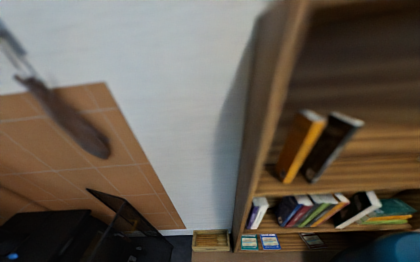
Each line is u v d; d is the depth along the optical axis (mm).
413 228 686
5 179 671
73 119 420
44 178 665
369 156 542
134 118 445
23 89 382
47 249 509
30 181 683
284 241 1066
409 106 399
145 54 327
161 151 547
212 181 691
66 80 366
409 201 695
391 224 708
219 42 311
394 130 457
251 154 382
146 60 335
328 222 750
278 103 234
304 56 315
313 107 401
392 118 426
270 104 238
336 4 163
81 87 374
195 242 1168
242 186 546
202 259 1110
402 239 572
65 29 296
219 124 461
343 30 284
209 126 466
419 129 454
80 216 614
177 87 379
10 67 345
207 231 1165
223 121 453
